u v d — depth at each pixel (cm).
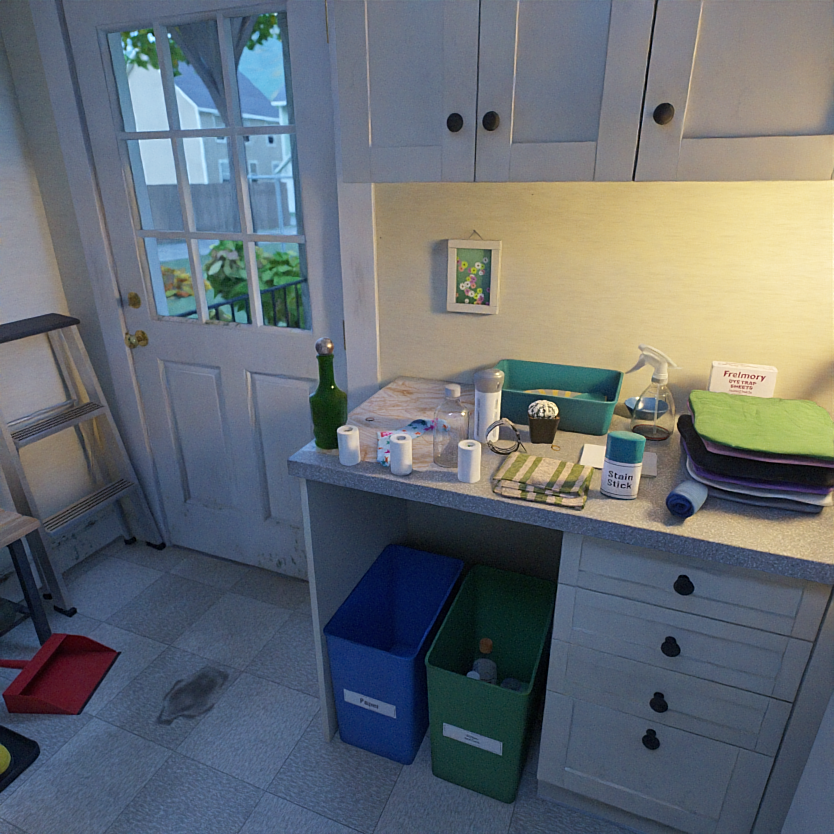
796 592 99.1
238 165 174.3
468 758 145.7
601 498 109.4
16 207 200.4
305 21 151.2
